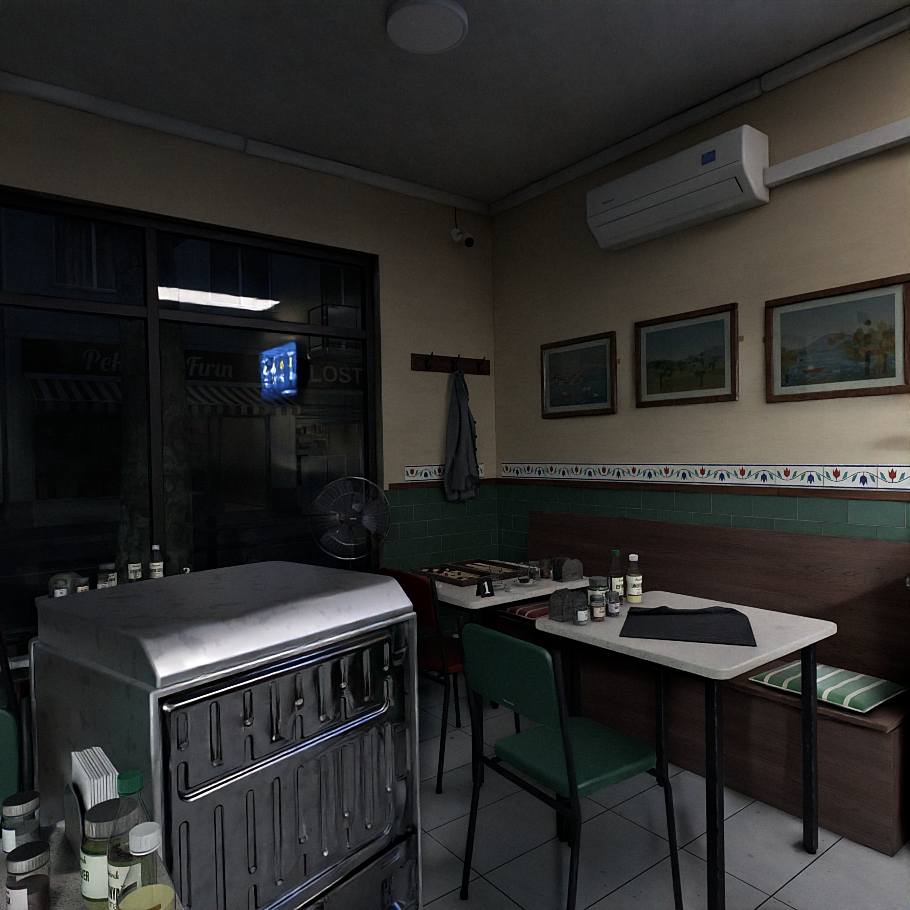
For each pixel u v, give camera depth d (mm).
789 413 2817
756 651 1854
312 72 2758
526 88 2912
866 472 2580
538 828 2314
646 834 2266
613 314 3550
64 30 2456
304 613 1578
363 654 1696
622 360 3511
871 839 2160
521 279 4113
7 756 1318
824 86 2673
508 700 1784
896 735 2135
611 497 3592
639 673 2882
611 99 3018
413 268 3956
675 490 3262
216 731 1369
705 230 3108
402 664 1801
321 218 3595
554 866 2103
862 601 2535
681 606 2389
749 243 2939
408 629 1840
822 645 2638
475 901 1947
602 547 3558
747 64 2760
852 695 2240
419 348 3983
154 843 712
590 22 2468
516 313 4157
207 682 1363
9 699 2248
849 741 2207
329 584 1768
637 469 3444
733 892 1964
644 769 1824
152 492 3157
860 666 2524
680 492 3250
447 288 4108
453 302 4136
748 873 2050
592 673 3096
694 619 2191
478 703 2595
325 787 1593
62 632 1521
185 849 1316
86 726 1422
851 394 2598
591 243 3659
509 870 2087
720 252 3050
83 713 1430
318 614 1601
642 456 3424
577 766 1797
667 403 3267
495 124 3230
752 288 2933
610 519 3529
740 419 2993
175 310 3219
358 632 1662
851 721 2181
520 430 4155
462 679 3829
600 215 3335
